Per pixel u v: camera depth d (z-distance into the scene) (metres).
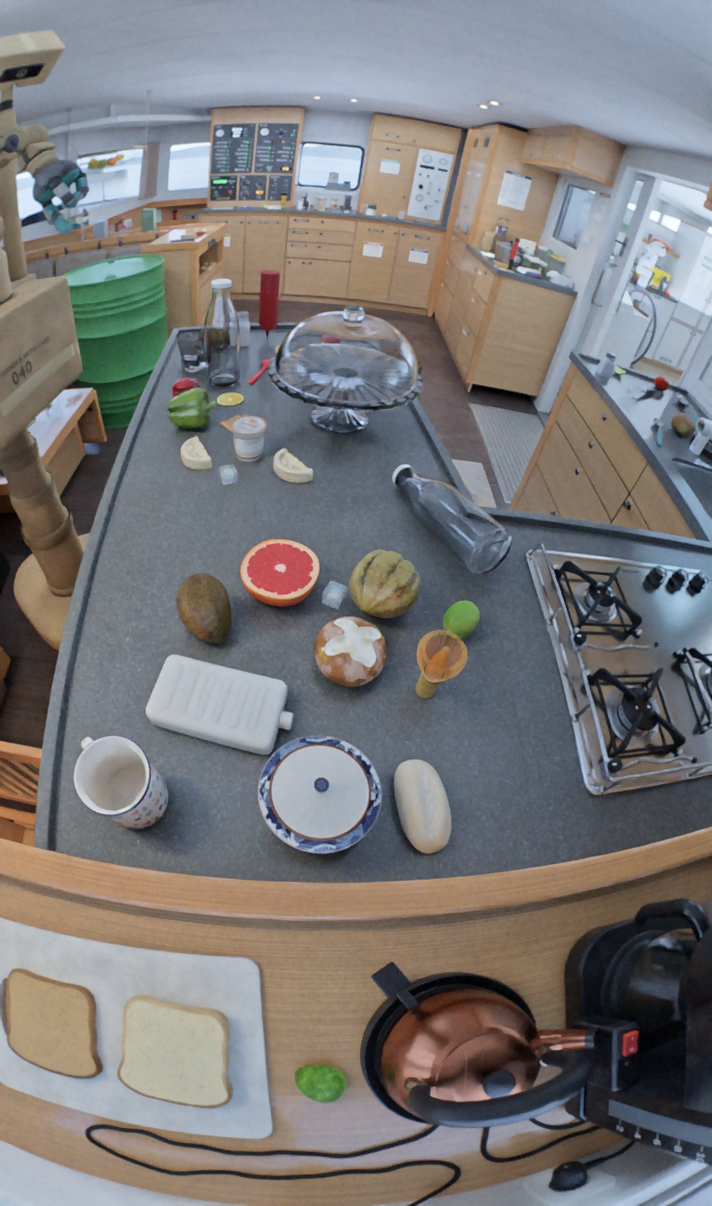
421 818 0.482
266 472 0.850
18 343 0.715
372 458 0.918
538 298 2.503
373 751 0.566
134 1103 0.231
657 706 0.621
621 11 0.253
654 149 1.357
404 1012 0.322
